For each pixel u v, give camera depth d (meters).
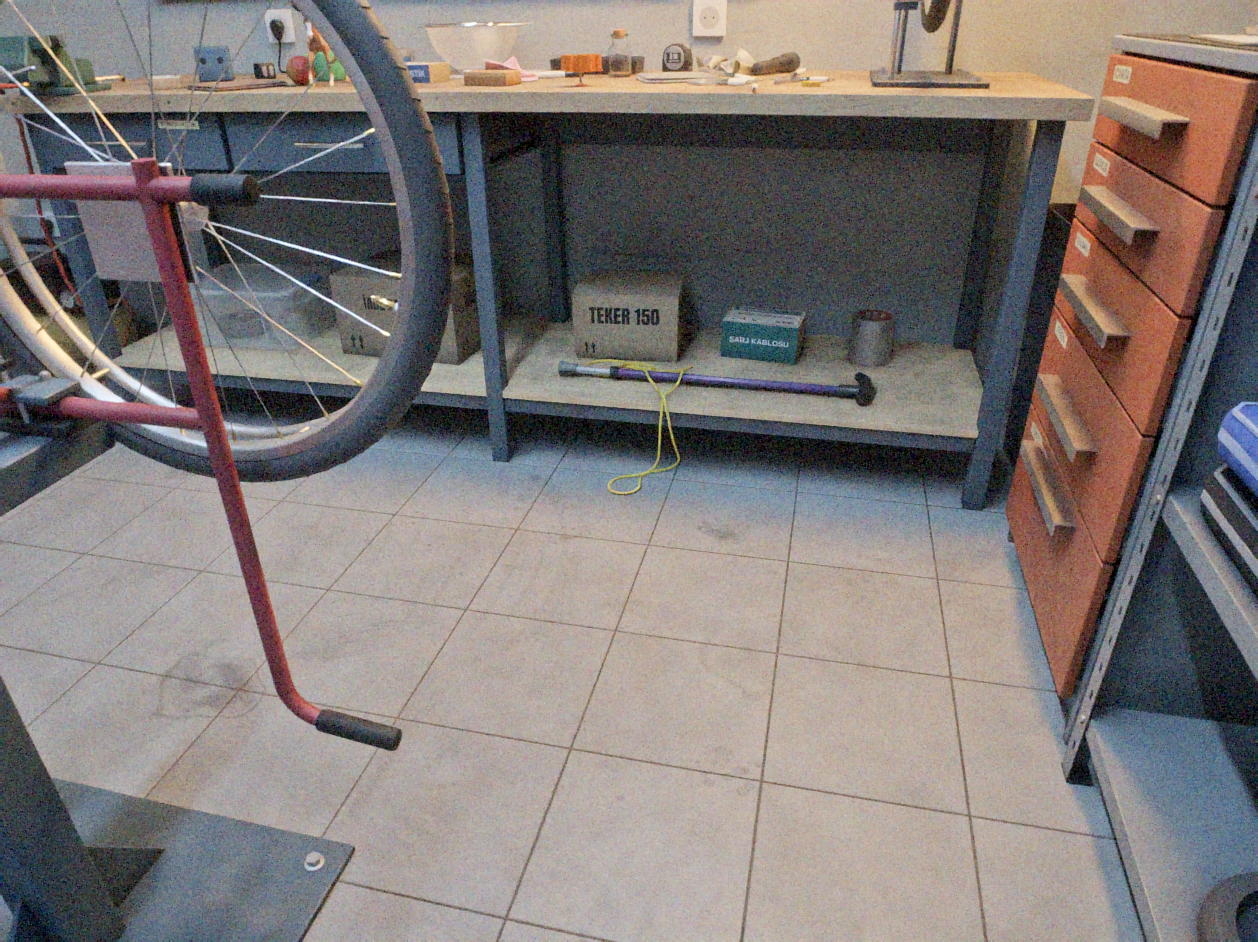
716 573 1.762
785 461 2.186
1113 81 1.350
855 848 1.182
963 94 1.536
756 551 1.830
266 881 1.135
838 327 2.440
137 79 2.363
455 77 2.052
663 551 1.836
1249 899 0.916
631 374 2.134
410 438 2.336
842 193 2.265
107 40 2.535
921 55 2.070
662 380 2.128
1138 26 1.937
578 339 2.267
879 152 2.196
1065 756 1.289
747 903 1.113
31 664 1.541
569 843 1.198
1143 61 1.220
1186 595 1.166
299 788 1.288
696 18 2.135
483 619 1.641
